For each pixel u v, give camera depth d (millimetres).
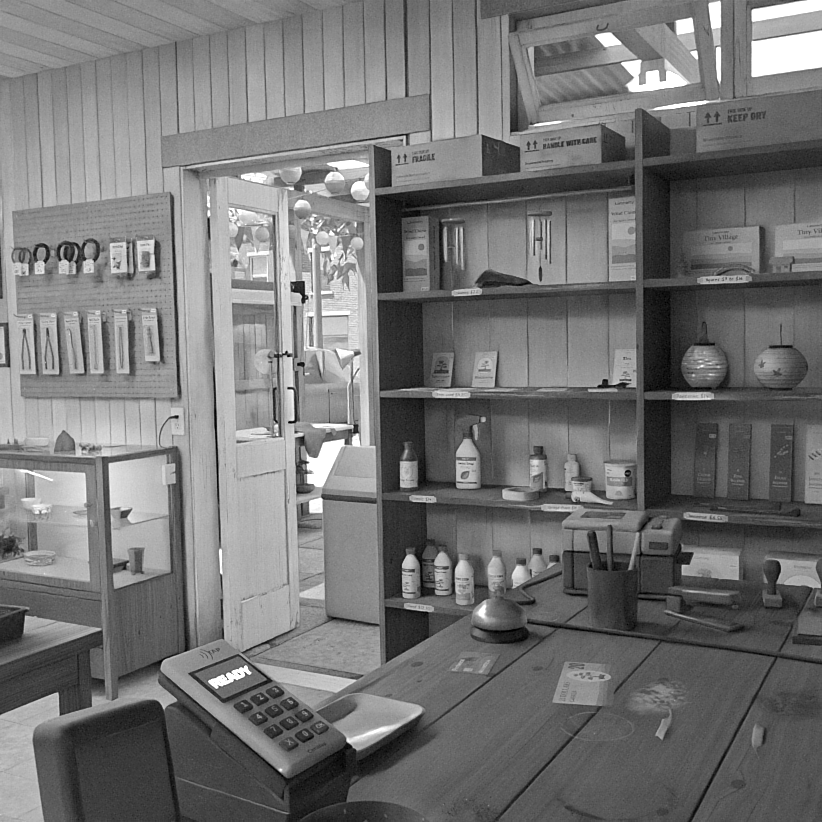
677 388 2962
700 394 2726
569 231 3200
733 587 1679
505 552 3387
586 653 1339
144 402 4195
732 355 2979
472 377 3403
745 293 2949
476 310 3378
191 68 3954
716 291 2989
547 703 1157
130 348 4179
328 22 3630
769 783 937
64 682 2135
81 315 4305
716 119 2667
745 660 1296
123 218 4148
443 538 3500
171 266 4039
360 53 3574
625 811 887
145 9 3591
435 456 3493
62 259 4338
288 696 909
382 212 3224
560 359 3244
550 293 3012
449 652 1356
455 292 3066
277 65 3751
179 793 890
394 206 3294
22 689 2038
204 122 3940
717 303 2990
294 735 859
